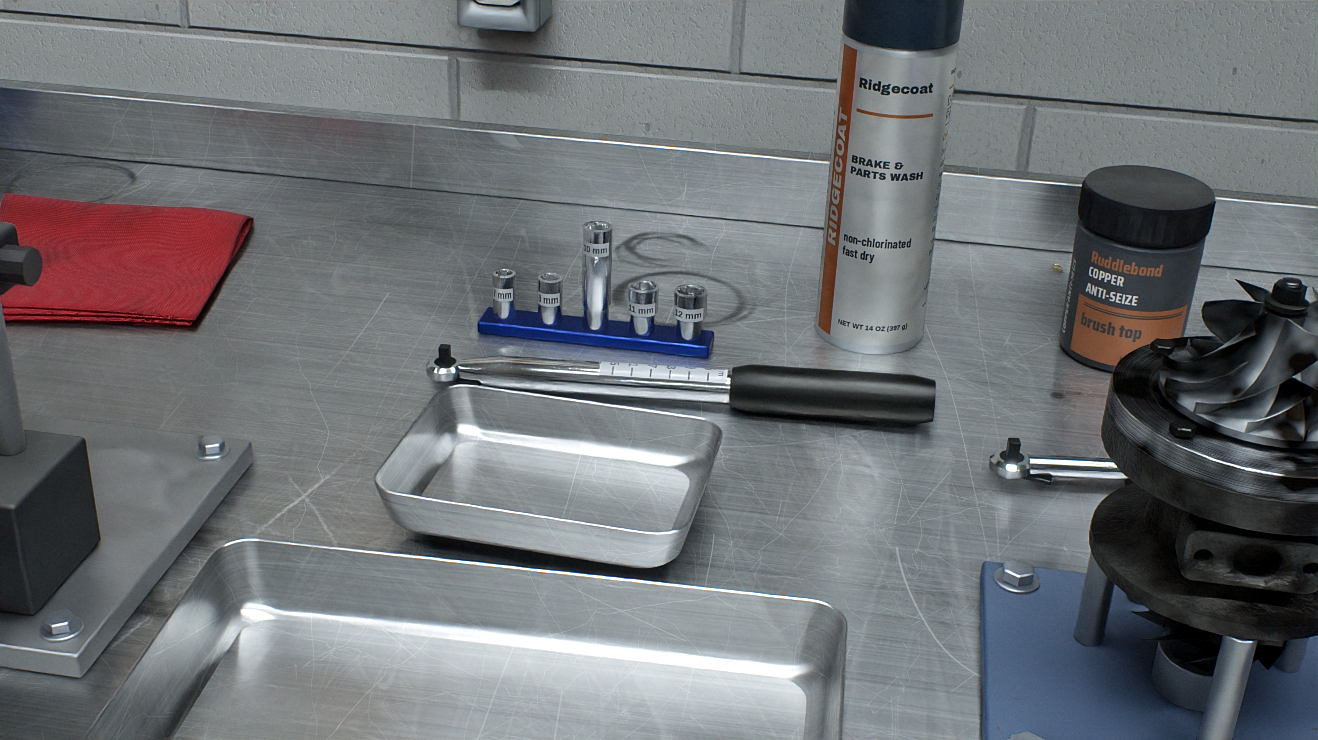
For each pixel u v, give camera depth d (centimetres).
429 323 95.1
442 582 67.3
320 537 74.4
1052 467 79.6
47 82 119.1
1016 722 62.4
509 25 105.7
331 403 85.9
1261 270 106.5
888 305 92.0
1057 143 107.8
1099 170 92.2
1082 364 93.2
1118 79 105.1
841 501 78.8
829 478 80.7
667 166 110.5
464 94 113.7
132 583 68.6
